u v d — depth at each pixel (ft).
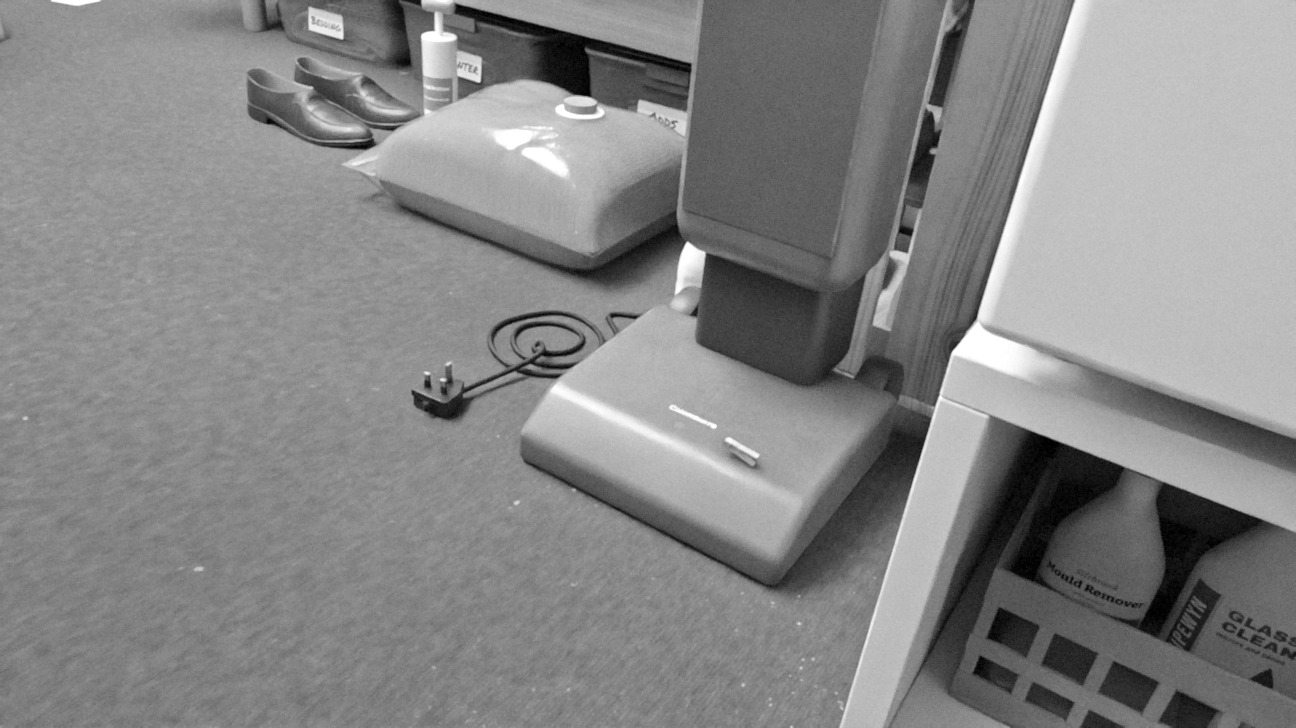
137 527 2.753
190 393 3.335
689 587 2.747
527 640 2.526
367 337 3.760
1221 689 1.922
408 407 3.381
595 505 3.018
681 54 5.290
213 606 2.529
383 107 5.838
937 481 1.835
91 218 4.443
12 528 2.705
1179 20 1.250
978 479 1.933
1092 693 2.095
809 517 2.781
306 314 3.870
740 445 2.879
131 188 4.772
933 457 1.818
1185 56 1.262
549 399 3.142
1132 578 2.329
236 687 2.320
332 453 3.122
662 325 3.486
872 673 2.129
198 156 5.213
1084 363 1.507
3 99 5.706
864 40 2.487
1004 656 2.187
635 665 2.487
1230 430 1.565
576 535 2.891
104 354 3.494
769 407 3.113
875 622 2.065
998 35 2.953
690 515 2.832
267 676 2.355
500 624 2.565
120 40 6.999
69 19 7.365
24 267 3.991
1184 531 2.963
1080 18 1.316
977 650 2.223
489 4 5.901
